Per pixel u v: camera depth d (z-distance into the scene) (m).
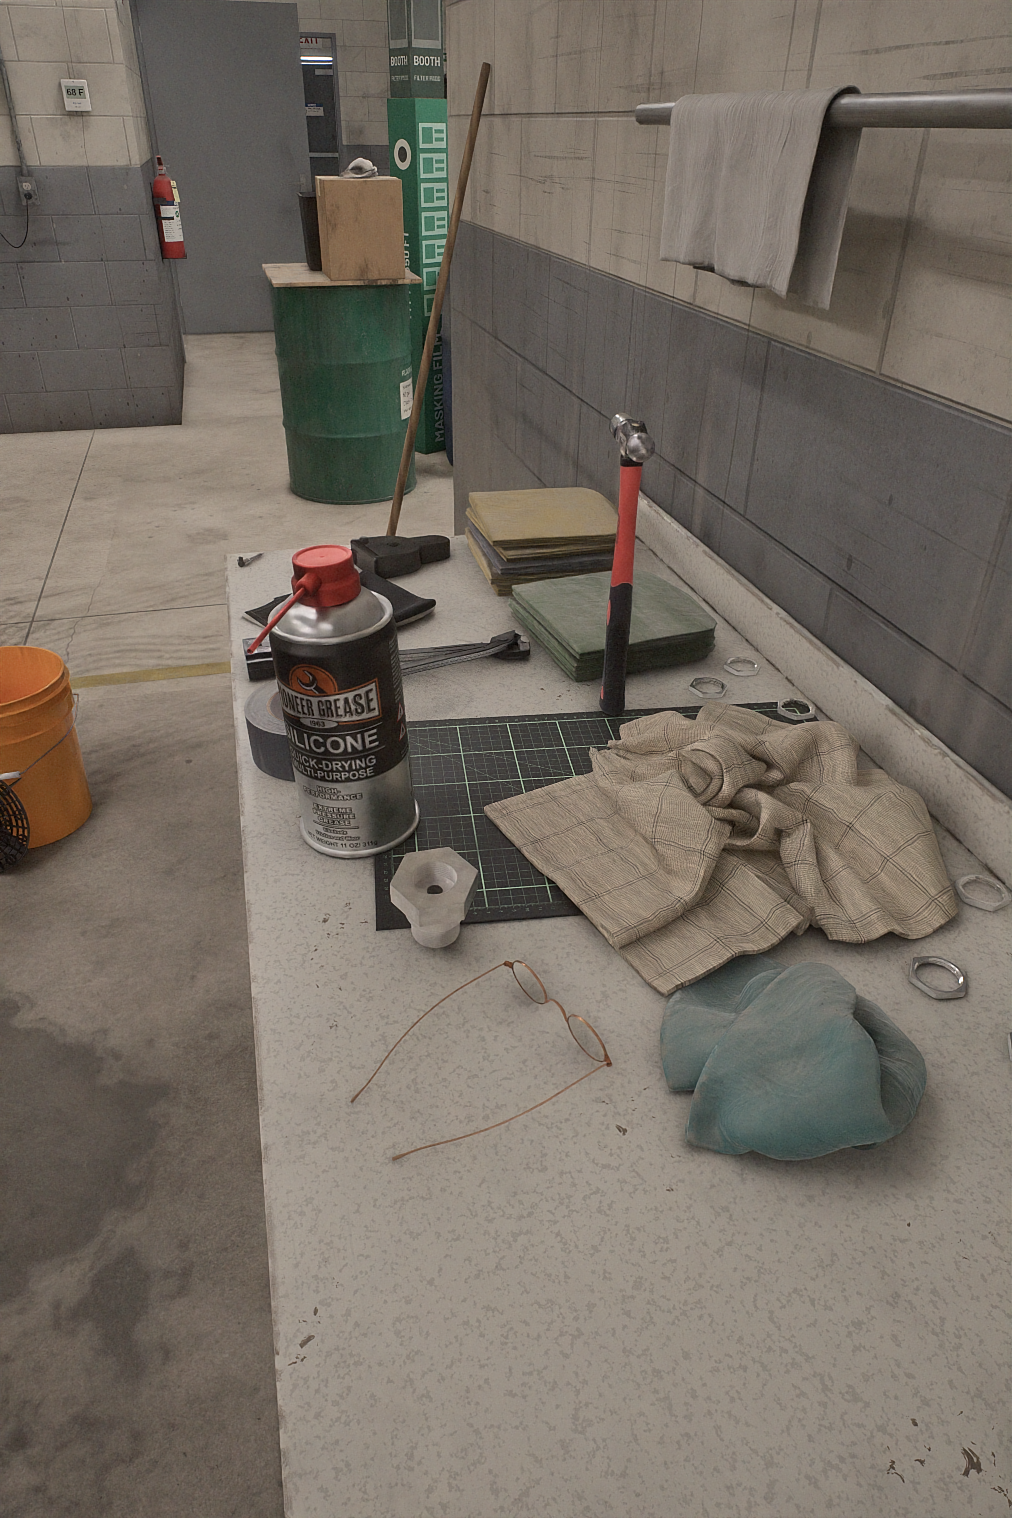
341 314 3.891
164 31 6.658
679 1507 0.430
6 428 5.193
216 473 4.666
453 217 2.032
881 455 0.904
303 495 4.356
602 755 0.911
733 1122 0.573
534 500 1.337
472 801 0.872
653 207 1.300
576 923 0.744
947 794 0.841
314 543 3.905
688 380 1.266
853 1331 0.494
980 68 0.733
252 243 7.455
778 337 1.047
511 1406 0.463
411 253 4.508
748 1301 0.506
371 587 1.255
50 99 4.527
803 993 0.611
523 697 1.037
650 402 1.390
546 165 1.683
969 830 0.820
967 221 0.765
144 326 5.106
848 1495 0.435
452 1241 0.532
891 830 0.784
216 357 6.953
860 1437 0.454
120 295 5.006
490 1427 0.456
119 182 4.758
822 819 0.827
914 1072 0.594
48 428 5.243
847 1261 0.525
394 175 4.403
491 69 1.919
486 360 2.241
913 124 0.672
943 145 0.779
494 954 0.716
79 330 5.042
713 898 0.755
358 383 4.043
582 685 1.061
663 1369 0.478
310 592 0.690
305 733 0.749
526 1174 0.566
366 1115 0.598
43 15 4.368
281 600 1.219
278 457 4.900
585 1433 0.454
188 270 7.426
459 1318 0.497
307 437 4.181
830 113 0.752
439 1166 0.570
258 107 7.026
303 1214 0.544
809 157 0.775
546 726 0.982
